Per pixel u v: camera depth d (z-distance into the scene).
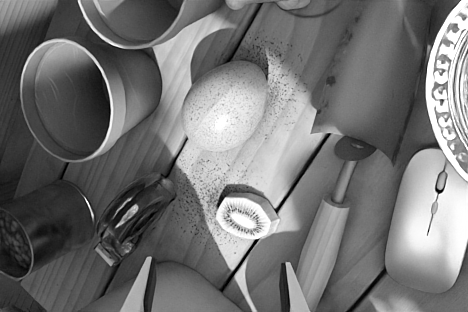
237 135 0.467
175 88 0.537
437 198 0.432
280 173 0.510
